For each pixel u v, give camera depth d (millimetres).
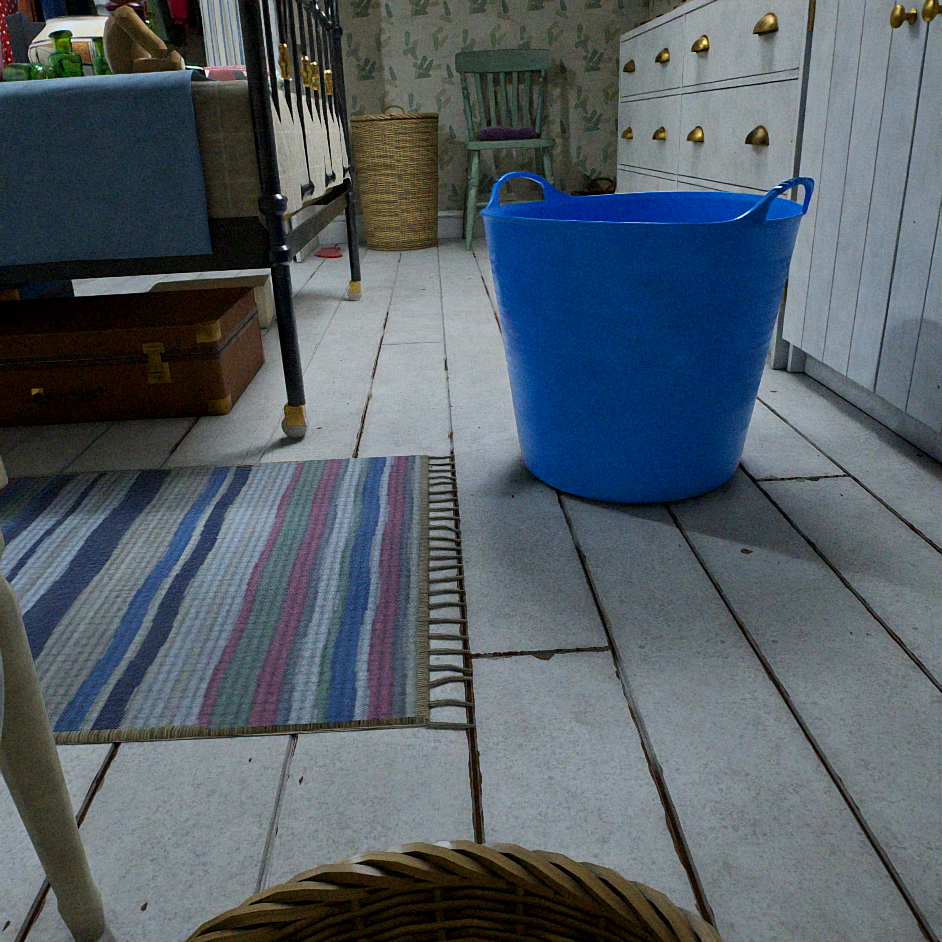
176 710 755
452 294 2614
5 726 453
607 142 3848
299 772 682
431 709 752
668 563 982
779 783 648
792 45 1516
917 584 914
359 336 2130
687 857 591
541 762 683
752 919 536
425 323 2242
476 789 663
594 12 3622
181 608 920
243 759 699
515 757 689
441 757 693
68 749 716
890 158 1221
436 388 1677
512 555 1015
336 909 282
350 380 1757
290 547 1047
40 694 472
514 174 1248
